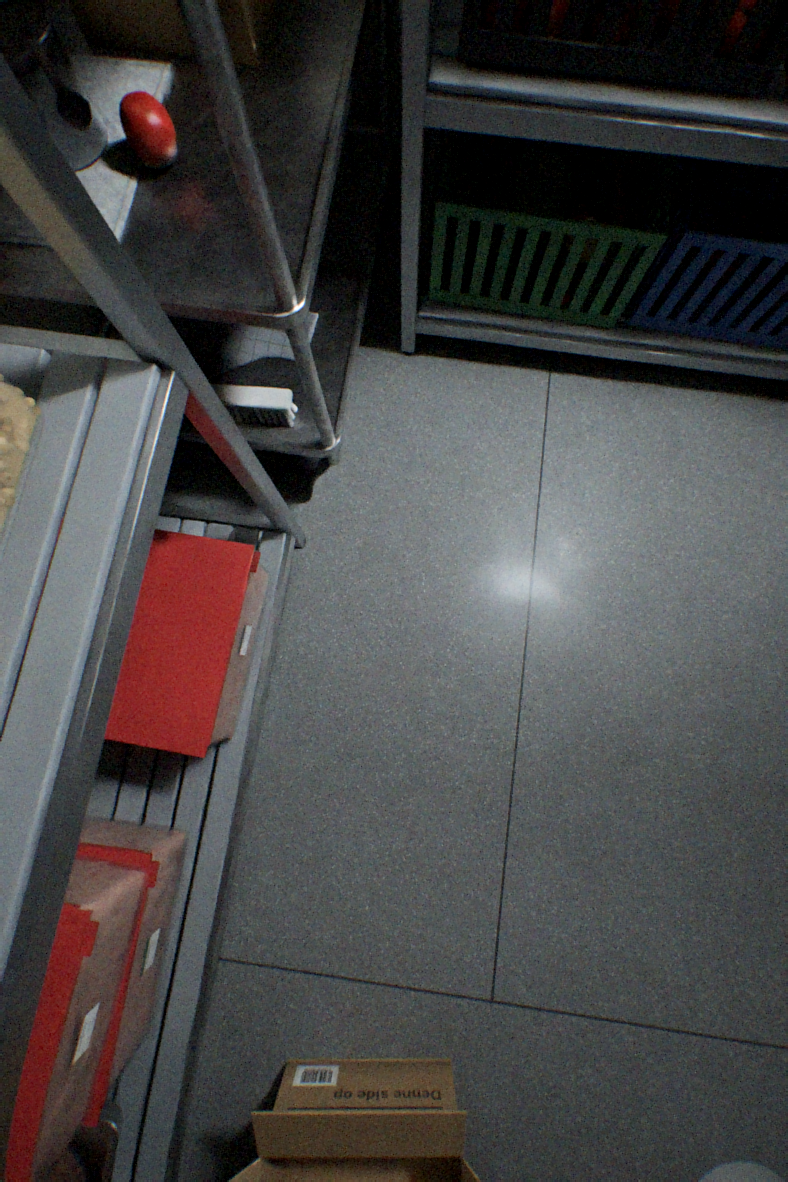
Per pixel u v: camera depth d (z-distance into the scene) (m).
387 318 1.153
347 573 1.036
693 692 0.993
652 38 0.626
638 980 0.894
